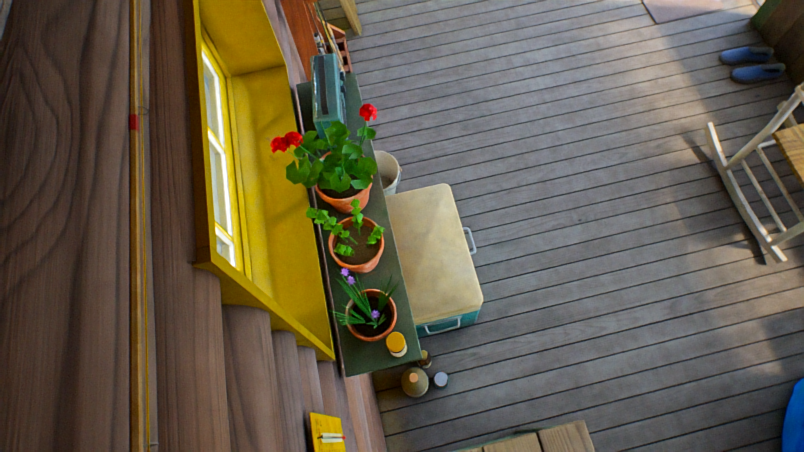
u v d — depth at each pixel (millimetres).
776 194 2469
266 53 1420
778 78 2750
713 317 2236
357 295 1211
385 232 1395
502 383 2154
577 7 3013
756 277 2324
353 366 1250
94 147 362
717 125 2649
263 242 1248
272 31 1355
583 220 2449
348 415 1226
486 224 2459
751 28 2900
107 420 298
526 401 2123
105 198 355
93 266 326
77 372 292
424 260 2011
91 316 312
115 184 369
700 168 2542
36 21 367
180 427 428
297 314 1171
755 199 2462
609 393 2123
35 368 275
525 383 2151
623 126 2660
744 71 2724
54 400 275
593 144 2622
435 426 2094
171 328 459
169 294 472
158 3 624
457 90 2795
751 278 2313
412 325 1287
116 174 374
